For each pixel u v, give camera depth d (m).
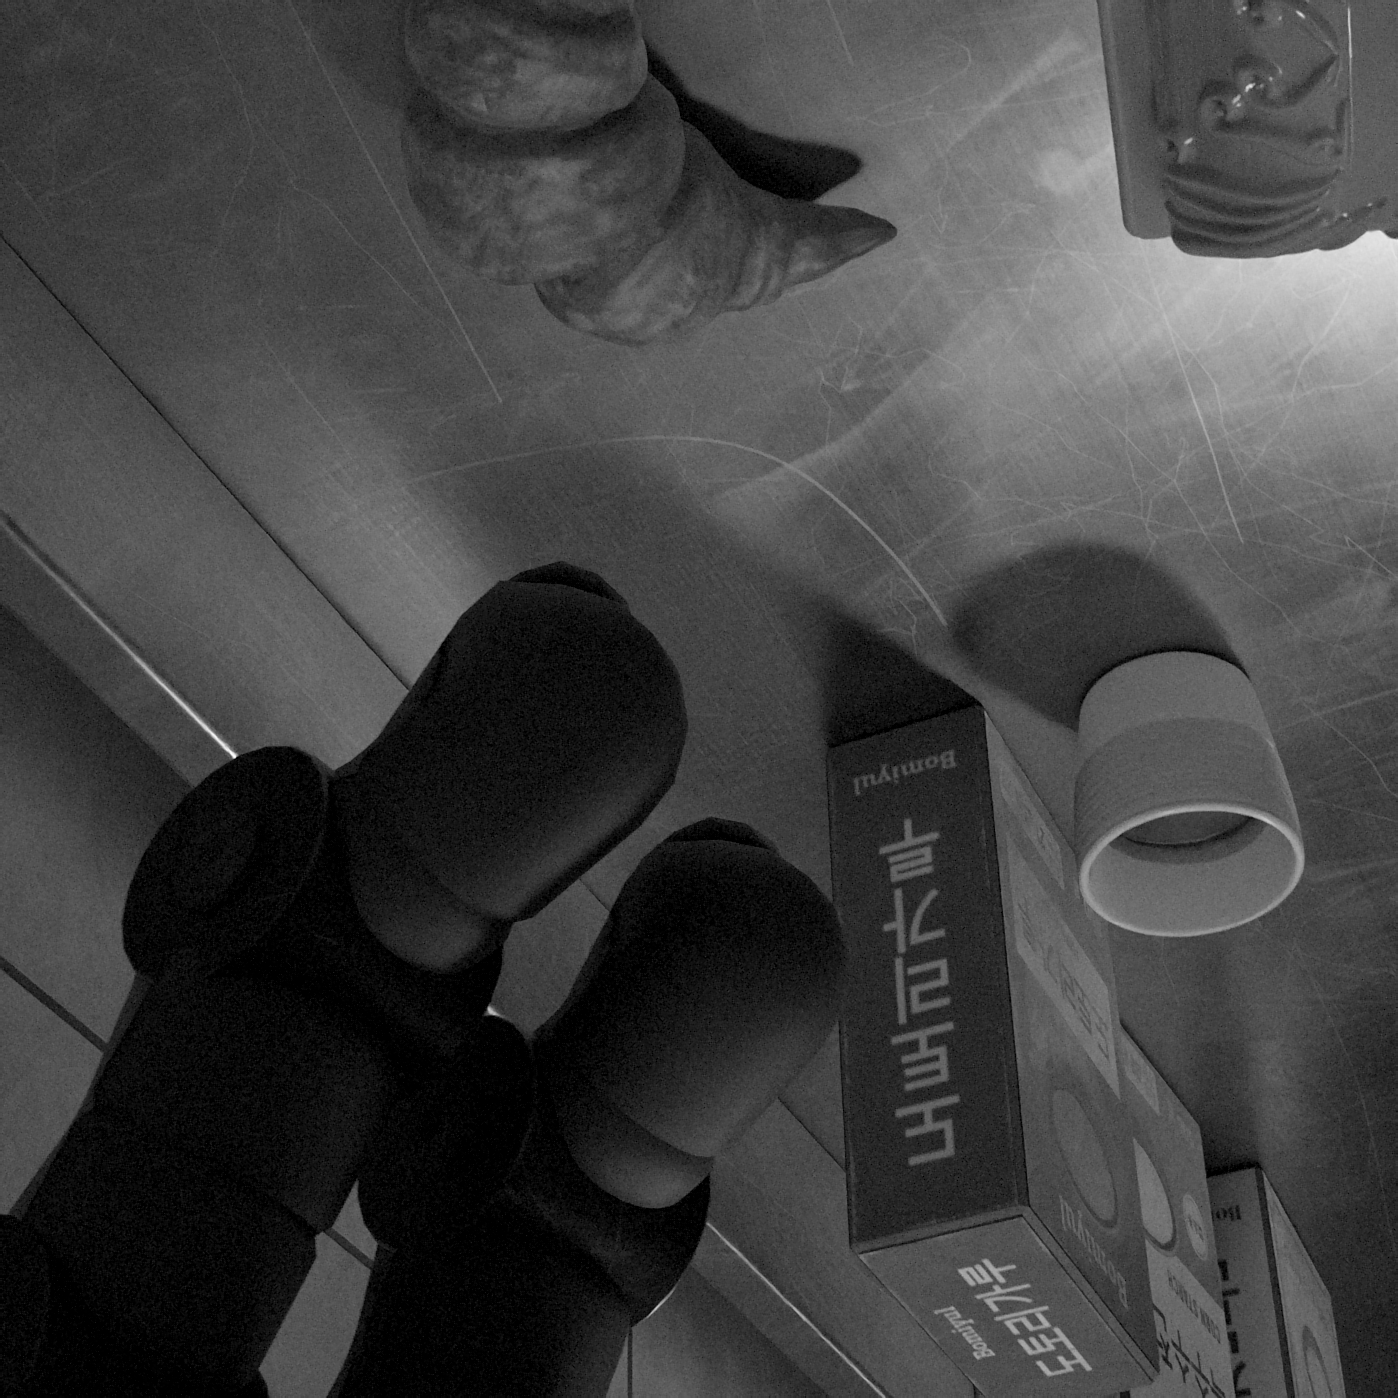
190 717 0.718
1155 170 0.620
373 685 0.813
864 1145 0.769
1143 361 0.737
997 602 0.810
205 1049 0.143
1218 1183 1.059
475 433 0.754
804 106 0.671
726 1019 0.152
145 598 0.710
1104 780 0.804
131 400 0.732
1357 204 0.572
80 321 0.721
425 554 0.791
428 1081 0.153
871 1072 0.782
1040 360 0.736
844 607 0.811
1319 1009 0.977
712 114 0.673
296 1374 0.744
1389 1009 0.978
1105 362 0.737
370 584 0.800
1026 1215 0.740
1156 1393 0.885
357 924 0.147
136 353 0.730
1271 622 0.818
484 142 0.622
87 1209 0.140
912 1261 0.756
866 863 0.826
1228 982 0.963
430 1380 0.150
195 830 0.152
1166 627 0.819
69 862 0.717
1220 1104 1.025
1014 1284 0.767
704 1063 0.153
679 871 0.155
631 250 0.649
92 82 0.662
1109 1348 0.798
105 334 0.725
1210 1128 1.038
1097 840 0.796
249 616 0.757
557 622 0.146
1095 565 0.798
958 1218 0.744
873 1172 0.763
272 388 0.740
